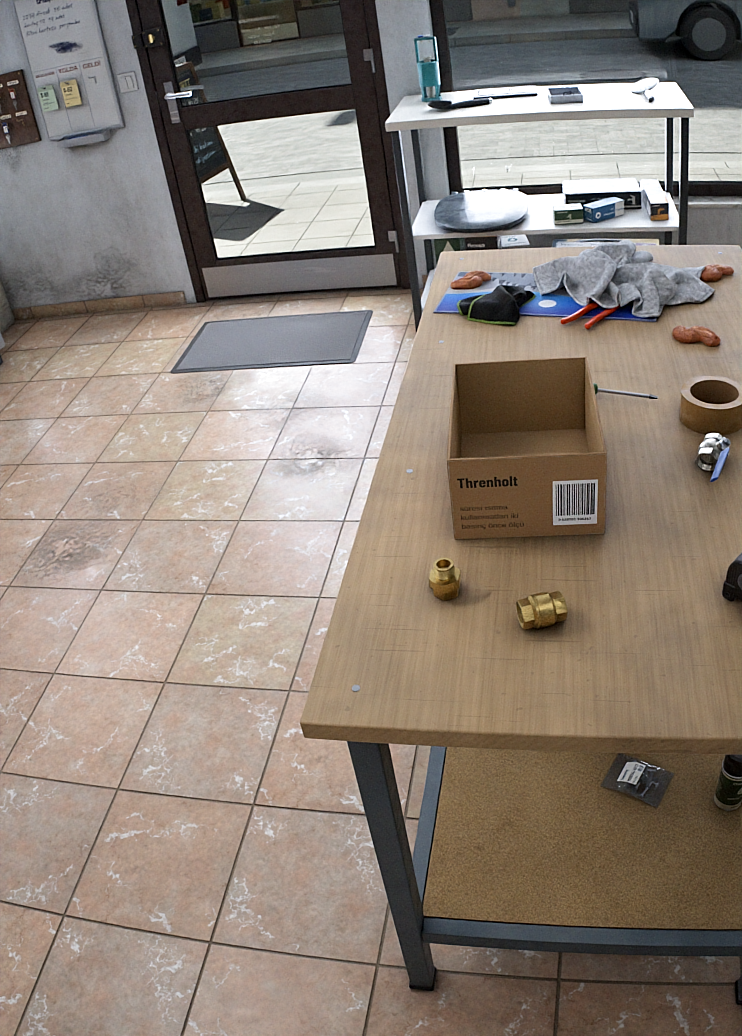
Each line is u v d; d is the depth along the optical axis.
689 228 3.552
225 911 1.656
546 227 3.203
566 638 1.007
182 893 1.699
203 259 4.060
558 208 3.191
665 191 3.418
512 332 1.647
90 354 3.907
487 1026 1.404
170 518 2.770
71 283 4.254
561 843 1.429
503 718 0.927
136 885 1.724
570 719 0.912
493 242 3.365
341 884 1.679
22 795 1.945
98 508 2.874
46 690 2.219
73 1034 1.458
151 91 3.565
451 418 1.179
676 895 1.314
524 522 1.147
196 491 2.873
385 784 1.068
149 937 1.622
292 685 2.133
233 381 3.469
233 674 2.187
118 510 2.848
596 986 1.432
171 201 3.893
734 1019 1.332
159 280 4.166
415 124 2.998
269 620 2.331
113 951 1.601
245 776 1.926
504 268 1.906
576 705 0.926
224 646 2.273
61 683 2.234
